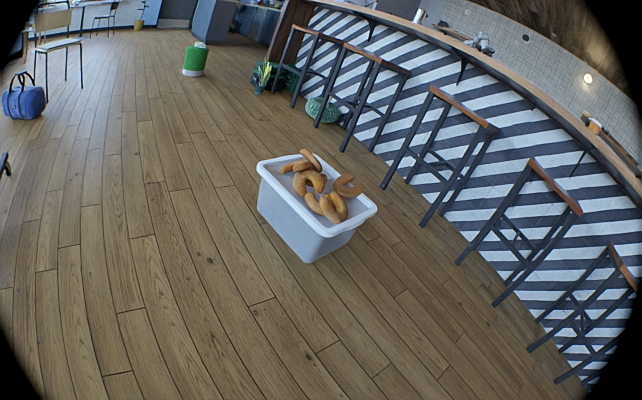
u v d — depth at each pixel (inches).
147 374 20.83
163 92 75.24
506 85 49.68
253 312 33.06
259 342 29.94
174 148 54.20
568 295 39.40
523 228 52.11
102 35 136.91
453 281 50.58
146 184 43.13
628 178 21.11
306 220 37.63
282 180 43.77
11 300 15.68
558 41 81.94
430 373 32.02
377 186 70.34
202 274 34.61
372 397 27.48
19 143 33.74
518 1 76.66
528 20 88.69
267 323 32.47
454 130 64.50
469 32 131.88
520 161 50.95
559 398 27.76
